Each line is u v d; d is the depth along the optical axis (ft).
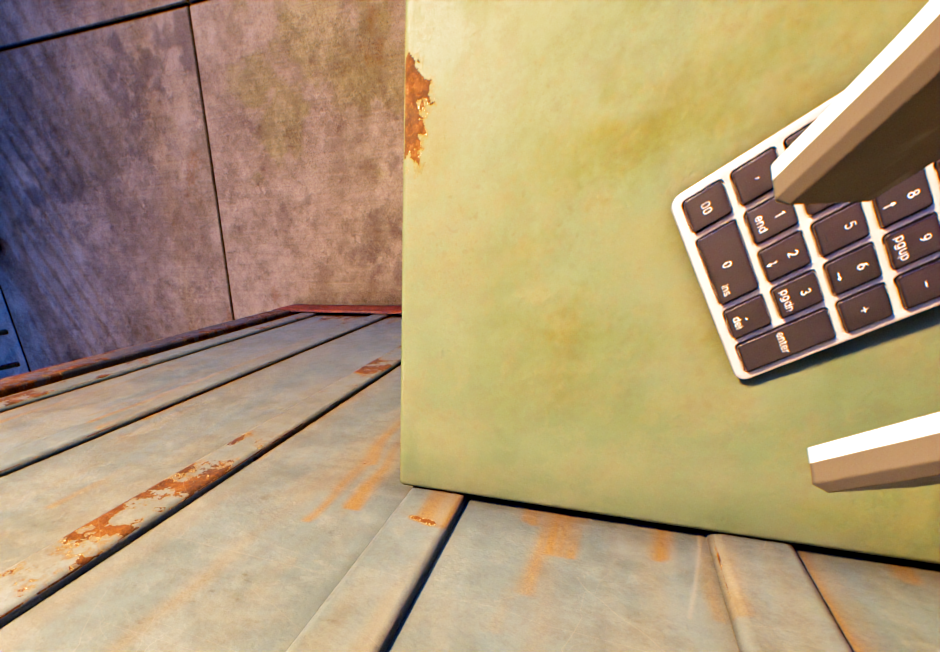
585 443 1.059
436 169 0.942
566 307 0.959
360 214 4.129
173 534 1.174
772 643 0.771
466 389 1.109
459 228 0.970
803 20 0.695
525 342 1.016
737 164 0.766
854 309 0.779
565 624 0.859
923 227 0.711
